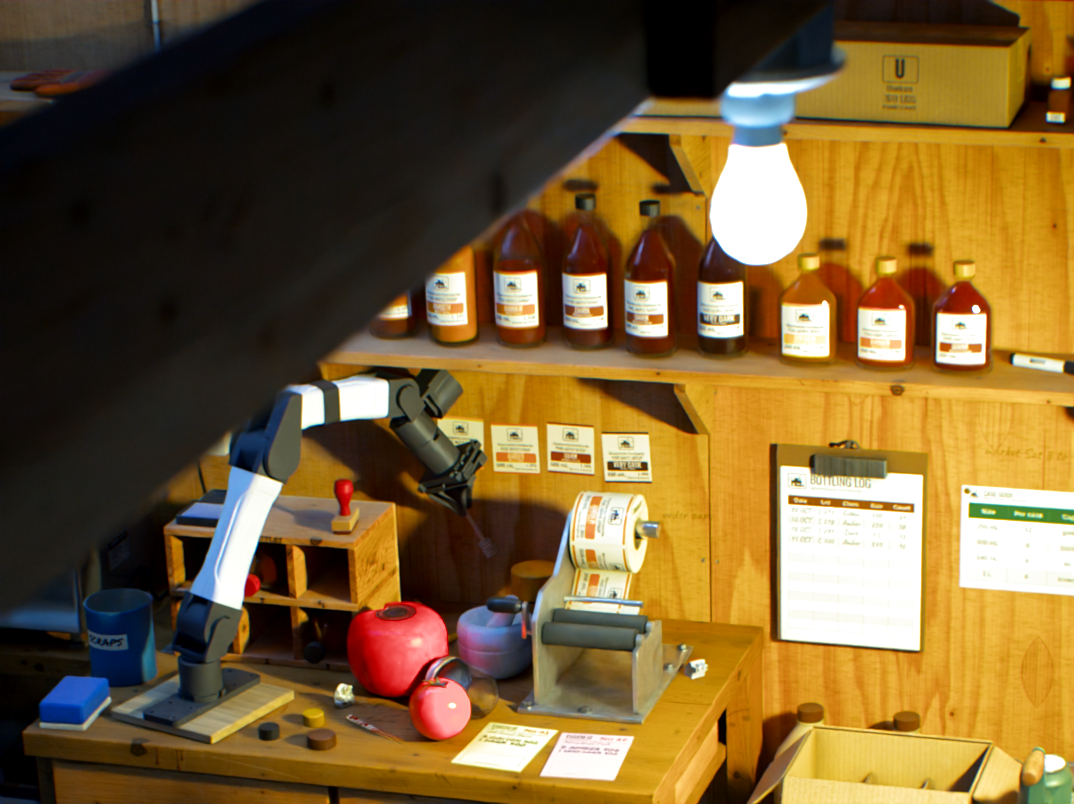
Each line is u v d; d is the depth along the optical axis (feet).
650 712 14.658
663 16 5.446
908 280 14.661
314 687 15.087
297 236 3.983
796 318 14.407
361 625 14.805
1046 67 14.059
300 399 14.590
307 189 4.001
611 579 14.957
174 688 15.009
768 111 6.486
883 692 15.568
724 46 5.499
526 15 4.801
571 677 15.015
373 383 14.982
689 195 14.818
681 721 14.547
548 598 14.680
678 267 14.983
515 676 15.124
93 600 15.256
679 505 15.491
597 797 13.903
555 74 4.972
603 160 14.878
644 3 5.429
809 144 14.539
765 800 15.888
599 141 5.245
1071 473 14.804
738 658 15.234
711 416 15.187
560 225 15.079
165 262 3.600
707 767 15.408
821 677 15.639
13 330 3.250
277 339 3.951
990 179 14.346
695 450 15.344
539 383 15.453
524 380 15.471
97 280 3.432
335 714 14.771
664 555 15.628
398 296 4.366
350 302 4.187
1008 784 14.285
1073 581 15.017
